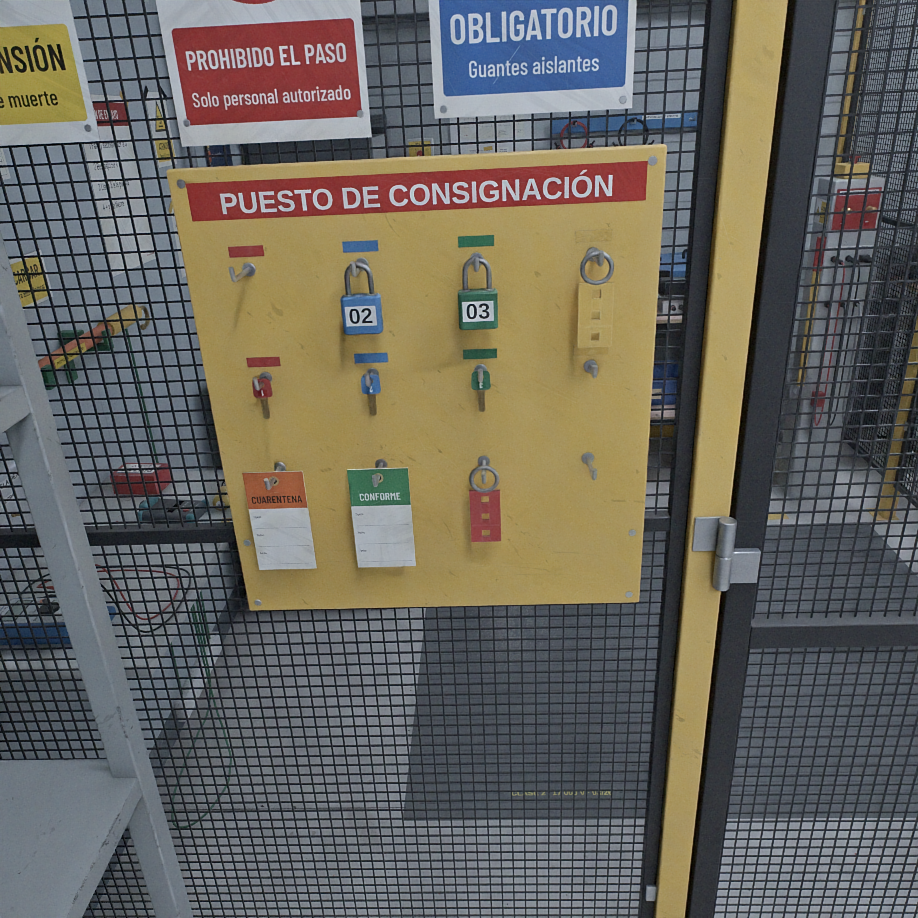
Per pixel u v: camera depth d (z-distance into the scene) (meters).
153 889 1.072
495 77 0.824
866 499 3.398
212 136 0.857
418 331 0.917
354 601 1.080
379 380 0.921
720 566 1.018
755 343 0.920
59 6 0.810
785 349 0.921
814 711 2.262
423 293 0.898
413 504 1.014
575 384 0.938
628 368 0.927
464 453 0.981
